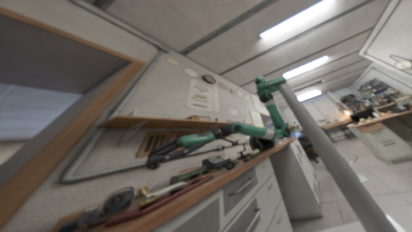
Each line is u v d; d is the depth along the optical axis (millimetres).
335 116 4705
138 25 1019
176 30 1139
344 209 921
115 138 550
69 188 394
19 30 540
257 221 377
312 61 2355
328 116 4813
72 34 637
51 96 1444
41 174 367
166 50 1161
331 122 4537
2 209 304
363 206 403
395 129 1845
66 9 688
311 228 836
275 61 2023
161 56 1105
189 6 994
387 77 3107
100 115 552
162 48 1129
